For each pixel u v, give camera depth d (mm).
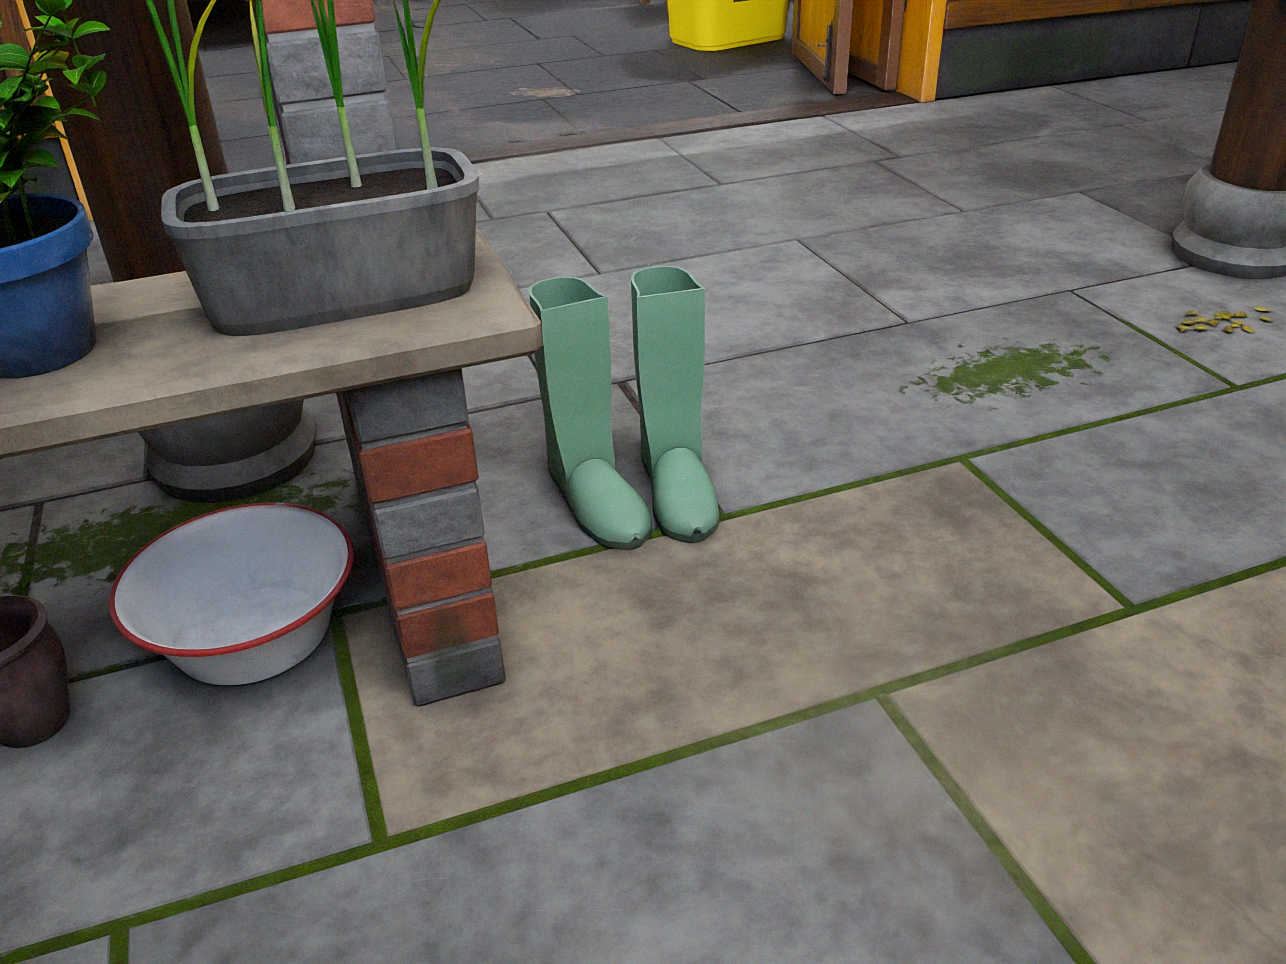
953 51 3145
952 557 1394
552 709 1191
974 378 1783
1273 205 2005
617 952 945
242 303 934
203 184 945
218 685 1235
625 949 947
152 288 1053
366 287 965
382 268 959
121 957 953
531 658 1260
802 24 3570
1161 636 1258
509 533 1465
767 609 1320
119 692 1229
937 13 3046
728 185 2618
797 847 1031
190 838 1057
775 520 1472
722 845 1036
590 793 1093
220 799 1097
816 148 2845
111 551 1452
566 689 1216
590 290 1412
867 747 1132
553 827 1059
